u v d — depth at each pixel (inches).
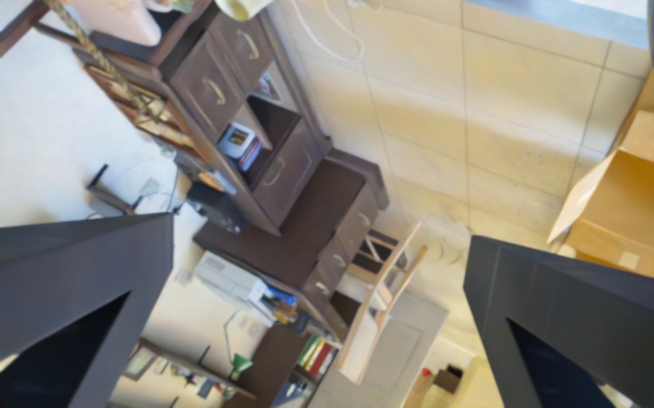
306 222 116.02
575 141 77.44
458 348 233.37
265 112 106.81
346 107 102.73
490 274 3.73
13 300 2.27
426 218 129.11
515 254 3.40
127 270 3.33
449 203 115.71
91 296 2.92
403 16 73.33
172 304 123.71
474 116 84.52
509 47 68.33
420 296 192.50
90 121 87.14
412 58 80.06
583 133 75.17
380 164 116.58
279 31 92.04
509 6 11.97
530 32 64.55
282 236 115.89
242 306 116.95
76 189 89.87
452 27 70.42
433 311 190.25
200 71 77.92
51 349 3.06
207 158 88.39
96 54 58.63
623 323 2.41
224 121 86.43
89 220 3.34
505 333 3.47
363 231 126.69
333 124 111.62
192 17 60.20
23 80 75.57
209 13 76.98
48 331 2.55
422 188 116.12
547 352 3.31
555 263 3.14
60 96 81.14
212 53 78.41
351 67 90.30
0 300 2.19
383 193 126.06
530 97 74.30
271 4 86.50
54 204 87.43
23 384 2.89
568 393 3.10
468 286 4.08
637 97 58.64
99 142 90.13
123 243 3.23
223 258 116.92
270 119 105.94
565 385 3.14
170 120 82.41
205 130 83.75
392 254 130.35
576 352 2.73
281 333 166.61
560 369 3.22
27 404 2.80
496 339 3.59
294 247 114.36
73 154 86.84
